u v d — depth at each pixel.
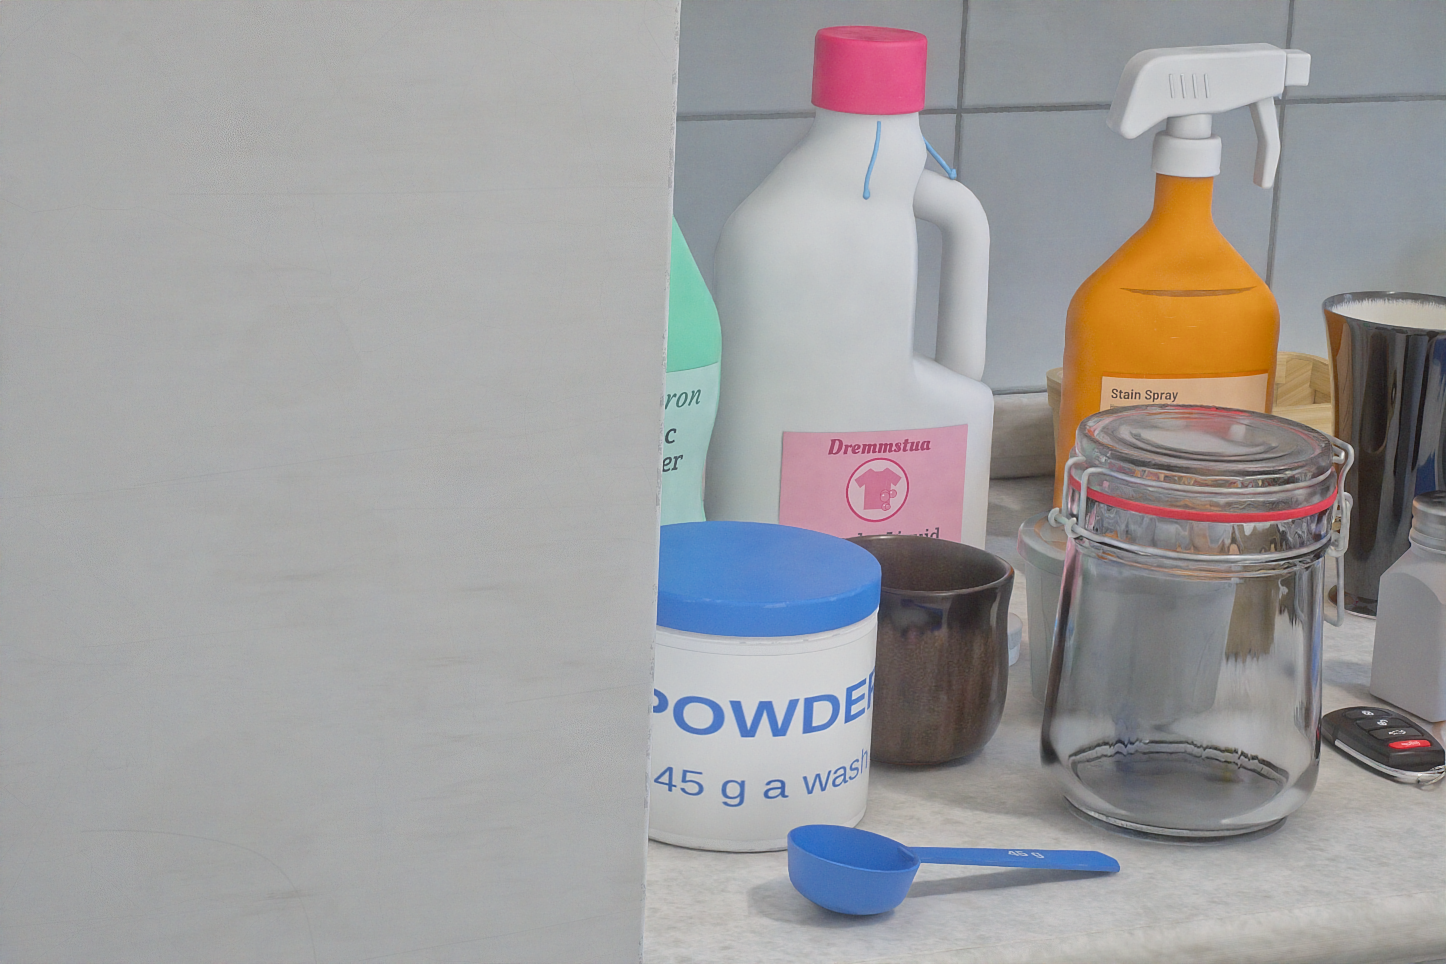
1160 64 1.710
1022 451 1.958
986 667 1.502
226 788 1.192
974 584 1.546
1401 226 2.033
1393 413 1.707
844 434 1.676
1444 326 1.762
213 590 1.171
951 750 1.505
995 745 1.544
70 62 1.107
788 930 1.337
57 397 1.134
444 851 1.229
